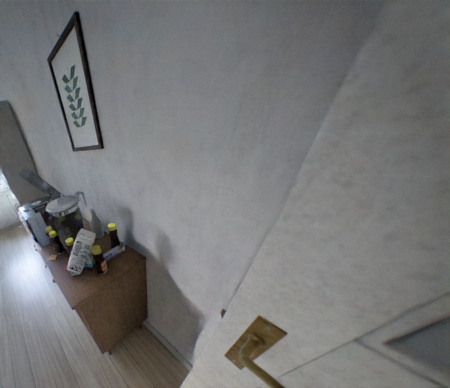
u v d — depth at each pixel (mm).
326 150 129
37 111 1055
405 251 117
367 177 118
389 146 105
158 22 308
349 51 172
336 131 121
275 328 237
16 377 1210
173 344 1052
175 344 1025
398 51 88
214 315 599
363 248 135
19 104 1291
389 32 88
